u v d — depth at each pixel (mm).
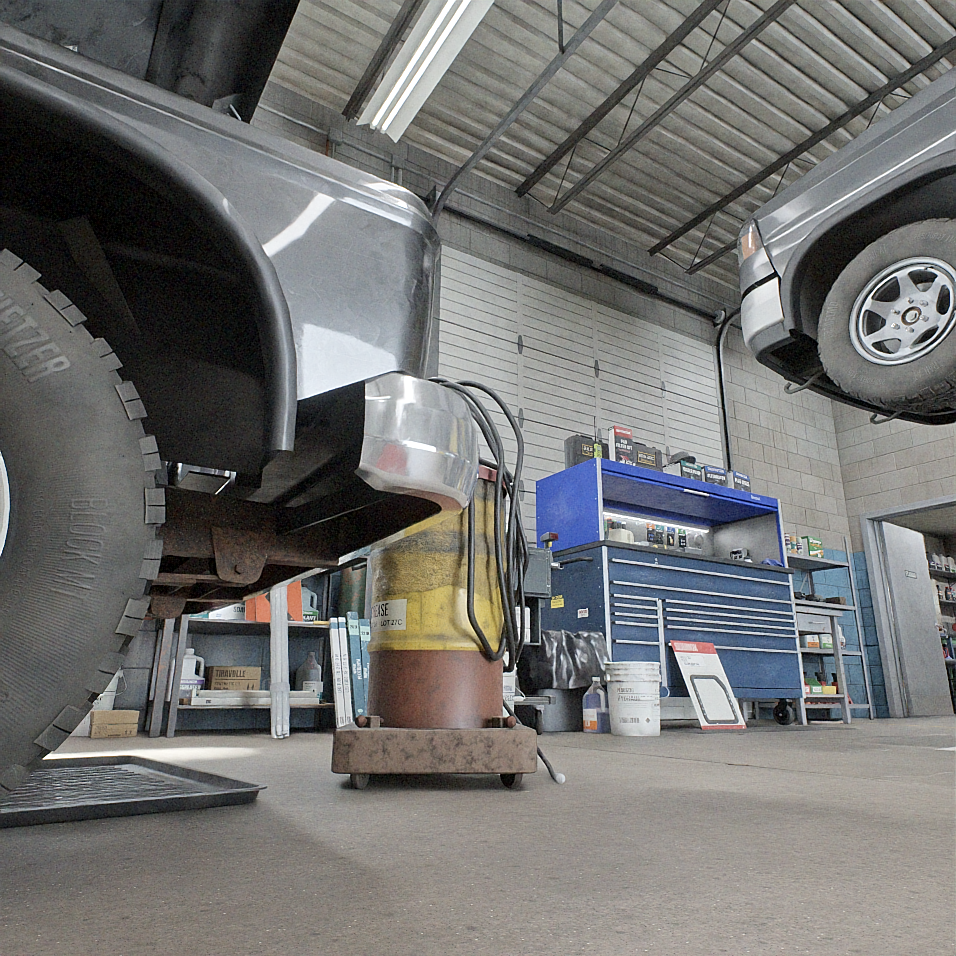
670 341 7021
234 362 1260
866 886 805
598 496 4574
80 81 798
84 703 763
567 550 4751
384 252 978
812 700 5847
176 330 1205
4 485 761
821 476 7991
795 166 6131
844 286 3257
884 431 7876
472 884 794
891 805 1408
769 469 7495
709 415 7074
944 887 806
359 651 3807
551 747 2822
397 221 1002
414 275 1002
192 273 1215
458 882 802
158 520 823
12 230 1085
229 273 1242
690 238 7115
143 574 802
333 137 5410
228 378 1262
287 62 5171
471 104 5492
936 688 7866
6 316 775
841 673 5675
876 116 5620
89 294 1149
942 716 7802
